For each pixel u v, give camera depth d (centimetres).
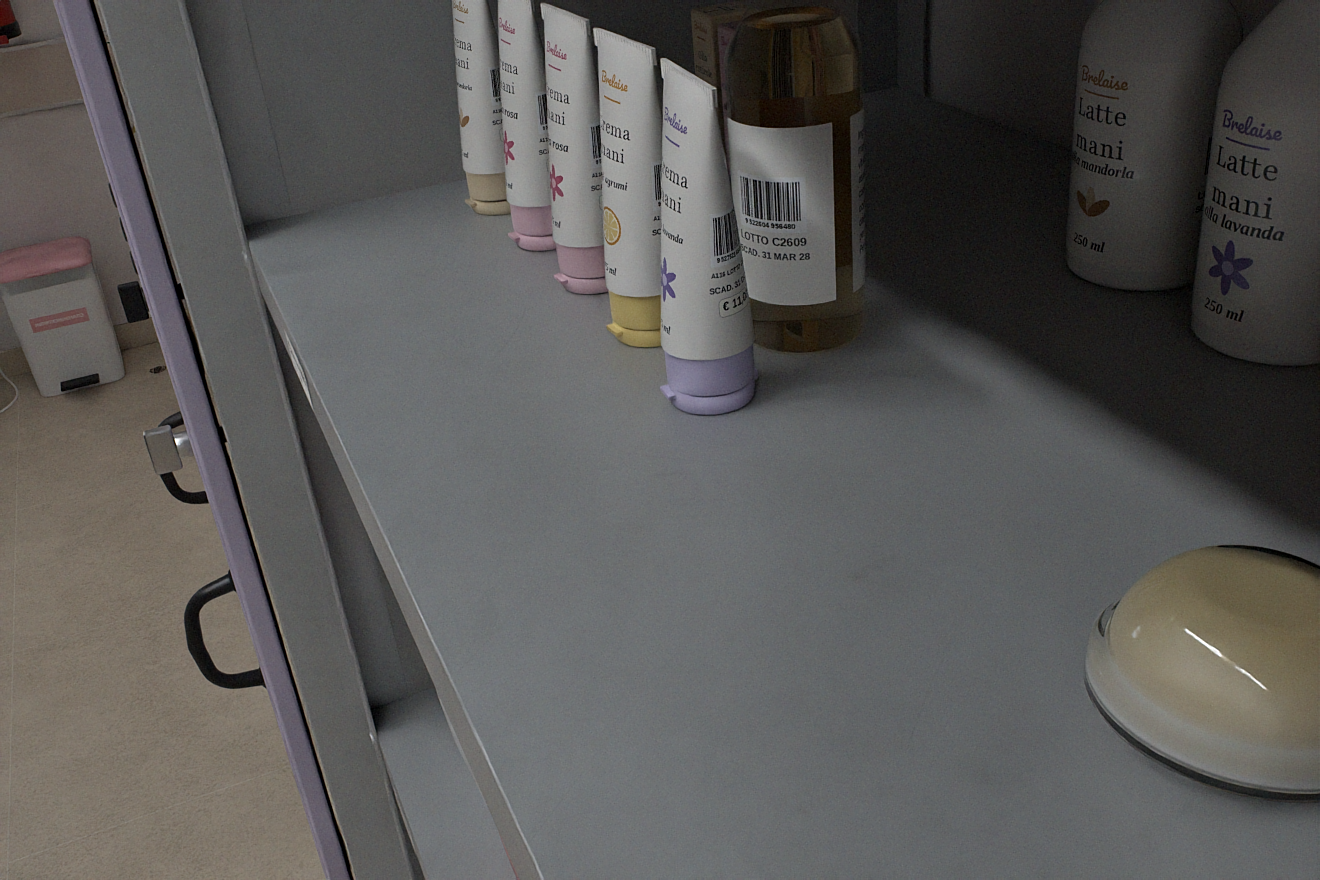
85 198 358.3
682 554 40.8
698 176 43.8
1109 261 54.6
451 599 39.8
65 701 238.2
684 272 45.9
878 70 85.6
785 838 30.3
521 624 38.4
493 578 40.6
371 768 99.7
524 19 59.4
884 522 41.4
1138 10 50.2
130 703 236.1
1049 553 39.2
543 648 37.3
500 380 52.9
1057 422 46.0
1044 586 37.8
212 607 260.4
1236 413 45.4
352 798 100.2
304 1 74.4
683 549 41.1
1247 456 42.9
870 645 36.1
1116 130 51.9
